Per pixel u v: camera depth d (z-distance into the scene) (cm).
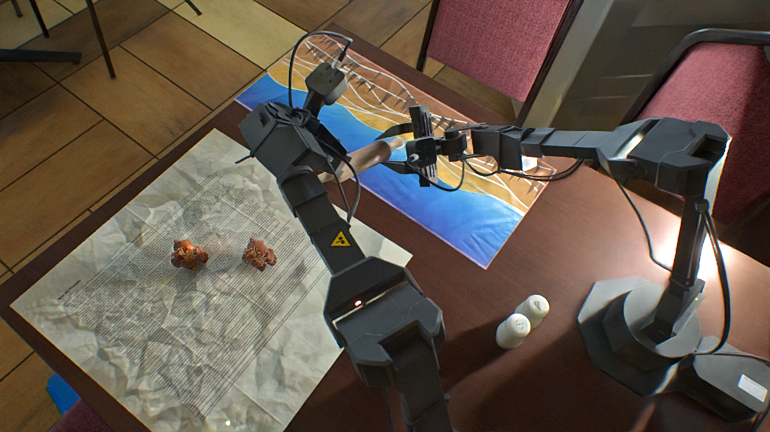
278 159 59.3
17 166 190.5
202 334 86.3
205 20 234.8
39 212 181.0
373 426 79.9
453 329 88.3
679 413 82.8
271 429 79.2
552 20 127.9
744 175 118.6
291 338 86.5
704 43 110.8
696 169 57.8
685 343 80.3
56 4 236.1
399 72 119.4
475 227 98.8
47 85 211.1
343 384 83.0
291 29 234.0
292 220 98.1
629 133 65.3
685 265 68.6
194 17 235.5
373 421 80.3
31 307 87.7
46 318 86.8
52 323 86.4
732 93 111.1
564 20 127.9
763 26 147.4
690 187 59.8
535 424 81.0
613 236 99.0
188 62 220.9
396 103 114.4
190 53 223.7
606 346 86.9
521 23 132.5
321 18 238.6
